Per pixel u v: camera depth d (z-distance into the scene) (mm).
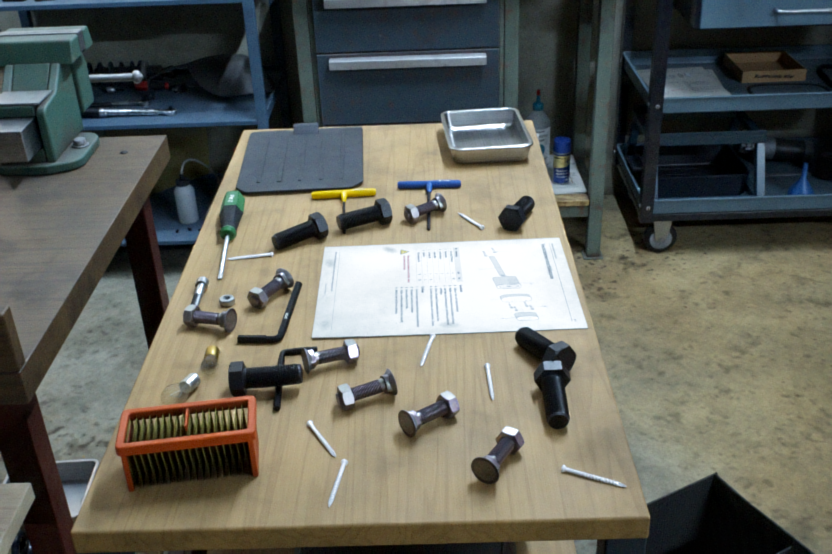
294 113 3162
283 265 1179
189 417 849
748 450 2129
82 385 2438
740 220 3103
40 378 1012
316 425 904
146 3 2496
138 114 2711
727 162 3064
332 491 819
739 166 2954
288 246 1216
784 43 3046
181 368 994
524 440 874
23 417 1041
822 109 3154
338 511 803
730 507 1740
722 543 1791
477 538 795
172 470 855
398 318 1060
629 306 2672
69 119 1459
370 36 2565
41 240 1219
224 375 980
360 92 2642
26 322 1046
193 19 3009
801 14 2533
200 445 815
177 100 2825
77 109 1494
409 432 879
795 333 2525
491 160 1425
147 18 3007
